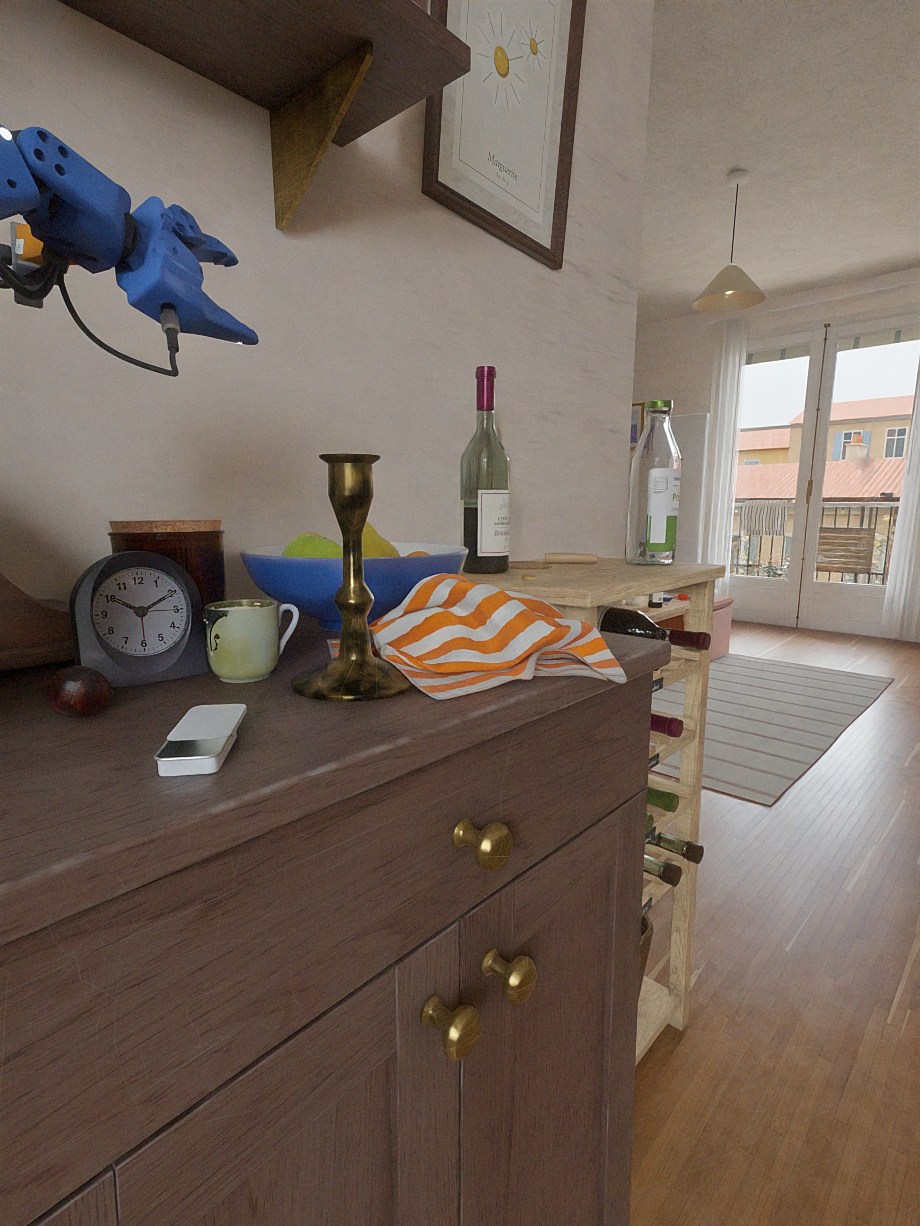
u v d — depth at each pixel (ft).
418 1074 1.461
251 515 2.622
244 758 1.153
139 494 2.298
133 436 2.263
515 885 1.666
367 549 2.397
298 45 2.142
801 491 16.344
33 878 0.804
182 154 2.285
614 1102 2.272
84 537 2.186
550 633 1.681
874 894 5.475
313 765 1.121
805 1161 3.301
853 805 7.047
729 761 8.161
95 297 2.134
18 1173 0.872
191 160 2.308
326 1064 1.252
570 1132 2.106
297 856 1.141
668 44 7.353
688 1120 3.494
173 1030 1.008
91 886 0.853
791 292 15.910
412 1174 1.485
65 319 2.079
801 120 8.825
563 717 1.746
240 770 1.102
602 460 4.563
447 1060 1.534
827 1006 4.275
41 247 1.387
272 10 1.998
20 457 2.031
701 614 3.631
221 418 2.486
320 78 2.279
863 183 10.576
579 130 3.925
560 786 1.775
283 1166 1.237
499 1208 1.781
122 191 1.246
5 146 1.076
